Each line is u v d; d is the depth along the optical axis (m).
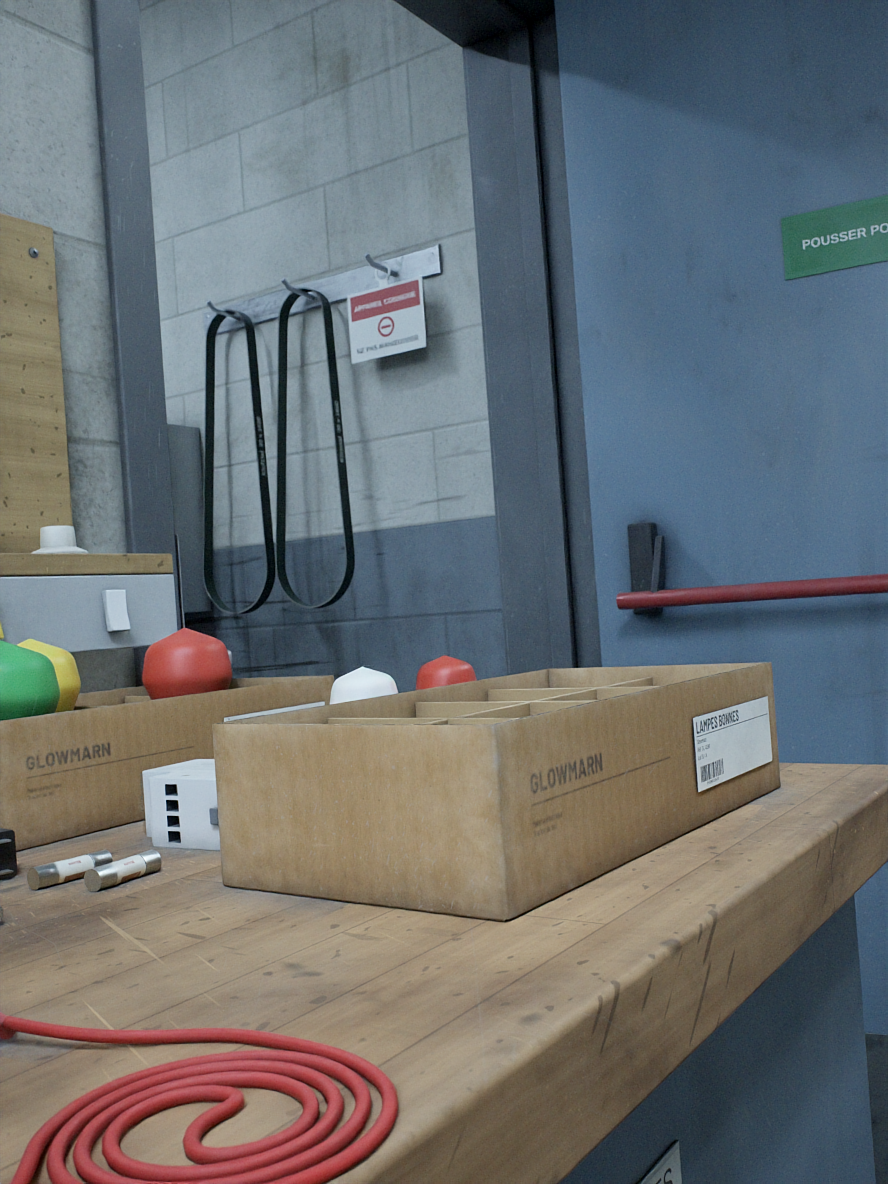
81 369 1.107
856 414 1.758
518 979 0.336
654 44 1.896
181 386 2.848
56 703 0.637
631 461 1.932
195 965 0.373
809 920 0.479
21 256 1.036
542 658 2.105
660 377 1.904
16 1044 0.312
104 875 0.489
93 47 1.141
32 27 1.084
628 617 1.941
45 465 1.043
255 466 2.715
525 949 0.365
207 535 2.719
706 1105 0.443
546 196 2.071
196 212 2.800
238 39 2.704
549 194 2.067
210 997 0.340
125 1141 0.248
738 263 1.838
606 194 1.942
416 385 2.445
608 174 1.939
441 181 2.393
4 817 0.587
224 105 2.736
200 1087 0.265
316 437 2.606
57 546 0.955
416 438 2.449
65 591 0.894
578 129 1.963
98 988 0.356
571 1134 0.297
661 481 1.908
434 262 2.400
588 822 0.446
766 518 1.827
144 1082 0.271
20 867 0.553
